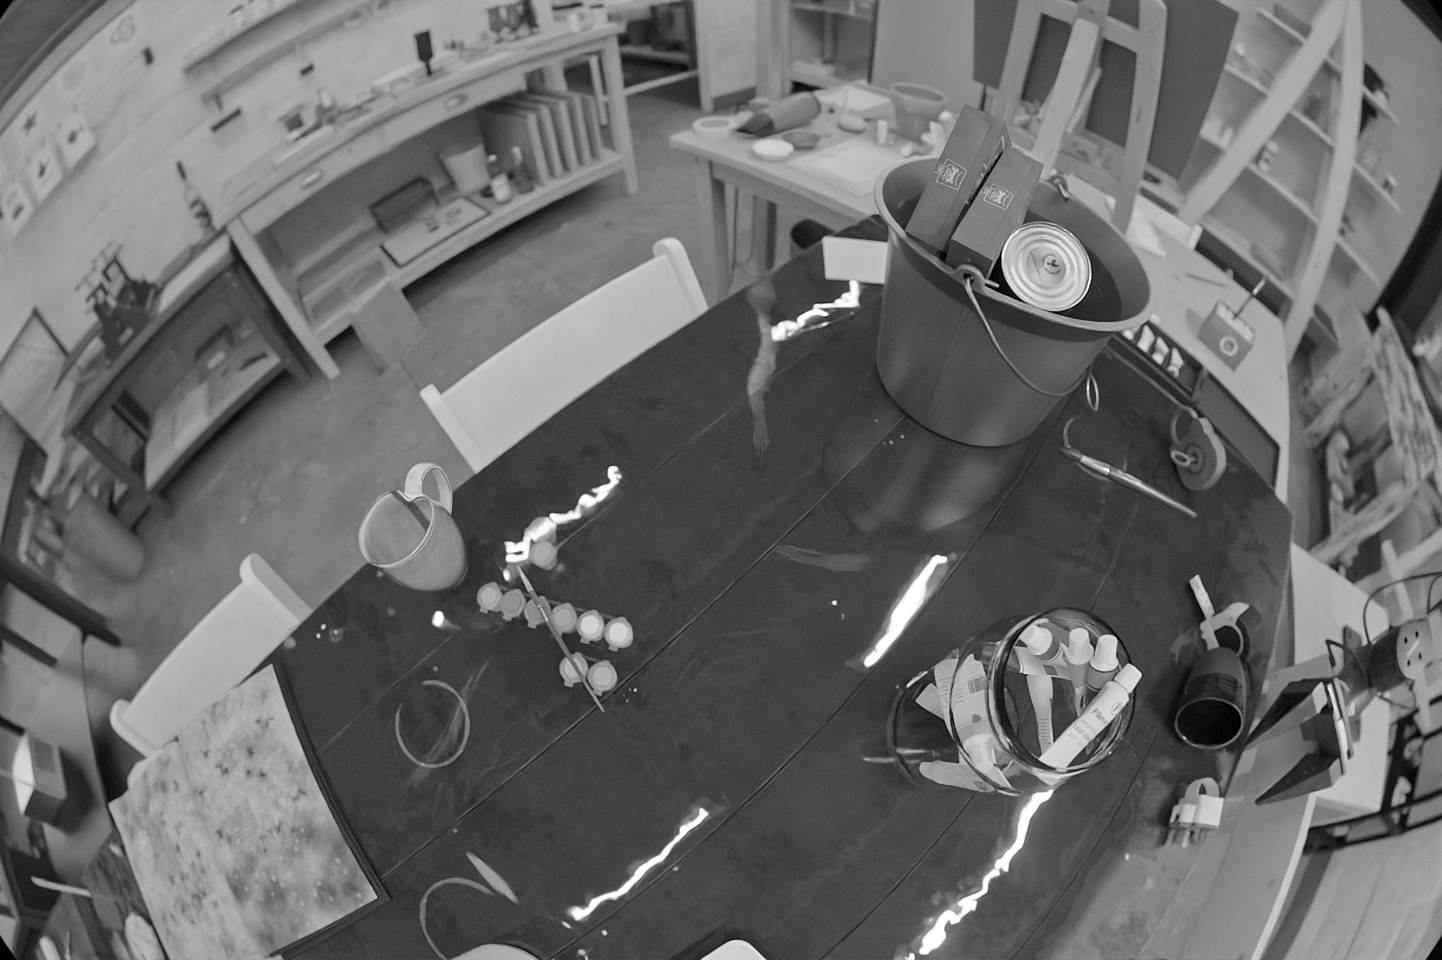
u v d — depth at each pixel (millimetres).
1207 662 357
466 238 1885
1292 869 179
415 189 2119
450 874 339
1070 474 538
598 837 367
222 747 345
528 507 541
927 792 376
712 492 544
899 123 1069
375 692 430
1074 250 345
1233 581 443
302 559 1338
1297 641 397
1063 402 596
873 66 1302
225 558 1337
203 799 297
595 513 535
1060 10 512
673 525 525
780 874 347
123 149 777
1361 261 1025
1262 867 218
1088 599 456
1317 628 398
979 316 373
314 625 466
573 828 371
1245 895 213
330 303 1711
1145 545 482
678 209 2235
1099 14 461
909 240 402
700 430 587
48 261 675
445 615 477
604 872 350
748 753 406
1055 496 524
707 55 2648
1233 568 452
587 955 306
